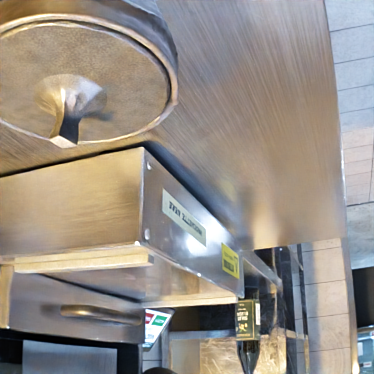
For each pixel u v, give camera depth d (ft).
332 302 9.119
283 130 1.165
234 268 1.862
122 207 1.099
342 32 4.706
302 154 1.300
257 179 1.475
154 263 1.224
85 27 0.440
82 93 0.526
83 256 1.153
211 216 1.655
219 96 1.017
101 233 1.092
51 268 1.208
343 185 1.533
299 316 9.295
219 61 0.896
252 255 3.144
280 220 1.901
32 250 1.162
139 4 0.498
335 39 4.831
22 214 1.233
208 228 1.592
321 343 8.832
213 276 1.555
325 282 9.380
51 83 0.513
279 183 1.509
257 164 1.364
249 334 3.747
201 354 5.954
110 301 1.775
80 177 1.197
